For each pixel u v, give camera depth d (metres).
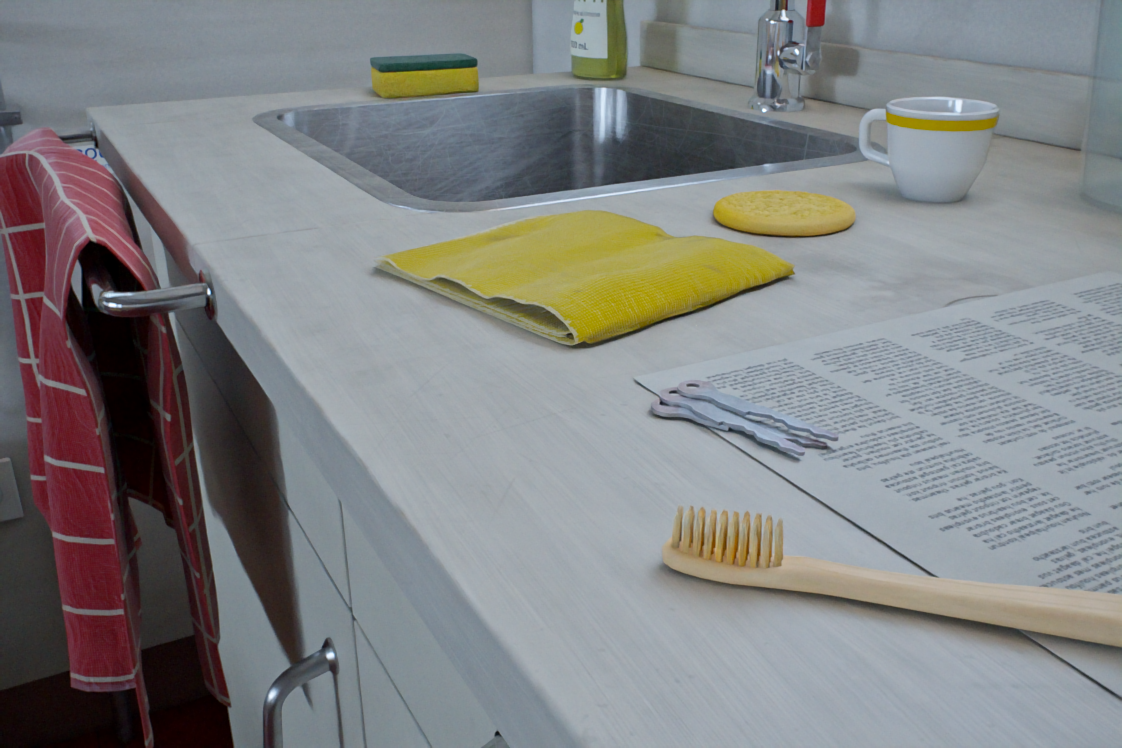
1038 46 0.778
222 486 0.897
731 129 0.896
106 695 1.496
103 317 0.831
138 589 0.768
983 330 0.418
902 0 0.882
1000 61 0.809
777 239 0.545
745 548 0.256
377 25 1.369
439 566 0.271
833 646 0.237
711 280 0.450
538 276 0.466
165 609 1.496
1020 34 0.789
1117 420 0.342
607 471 0.314
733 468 0.315
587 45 1.102
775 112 0.914
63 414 0.637
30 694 1.442
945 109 0.636
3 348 1.284
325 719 0.669
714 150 0.921
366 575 0.499
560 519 0.289
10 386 1.302
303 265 0.509
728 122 0.899
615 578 0.263
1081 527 0.282
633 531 0.283
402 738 0.496
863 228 0.563
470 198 1.039
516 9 1.451
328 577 0.579
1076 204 0.607
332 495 0.531
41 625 1.419
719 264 0.461
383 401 0.362
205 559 0.697
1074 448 0.324
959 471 0.311
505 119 1.034
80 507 0.656
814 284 0.476
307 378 0.381
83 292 0.820
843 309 0.445
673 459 0.321
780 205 0.576
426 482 0.309
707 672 0.229
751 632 0.242
